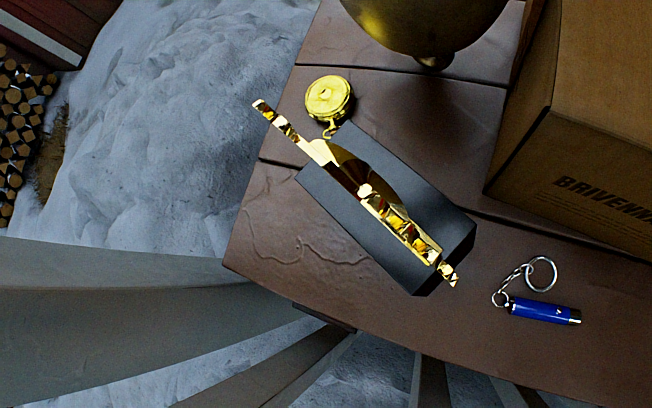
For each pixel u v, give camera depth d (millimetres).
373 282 205
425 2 103
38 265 137
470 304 175
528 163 111
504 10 206
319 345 263
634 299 126
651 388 104
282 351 226
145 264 235
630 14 62
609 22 66
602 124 64
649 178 66
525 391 239
